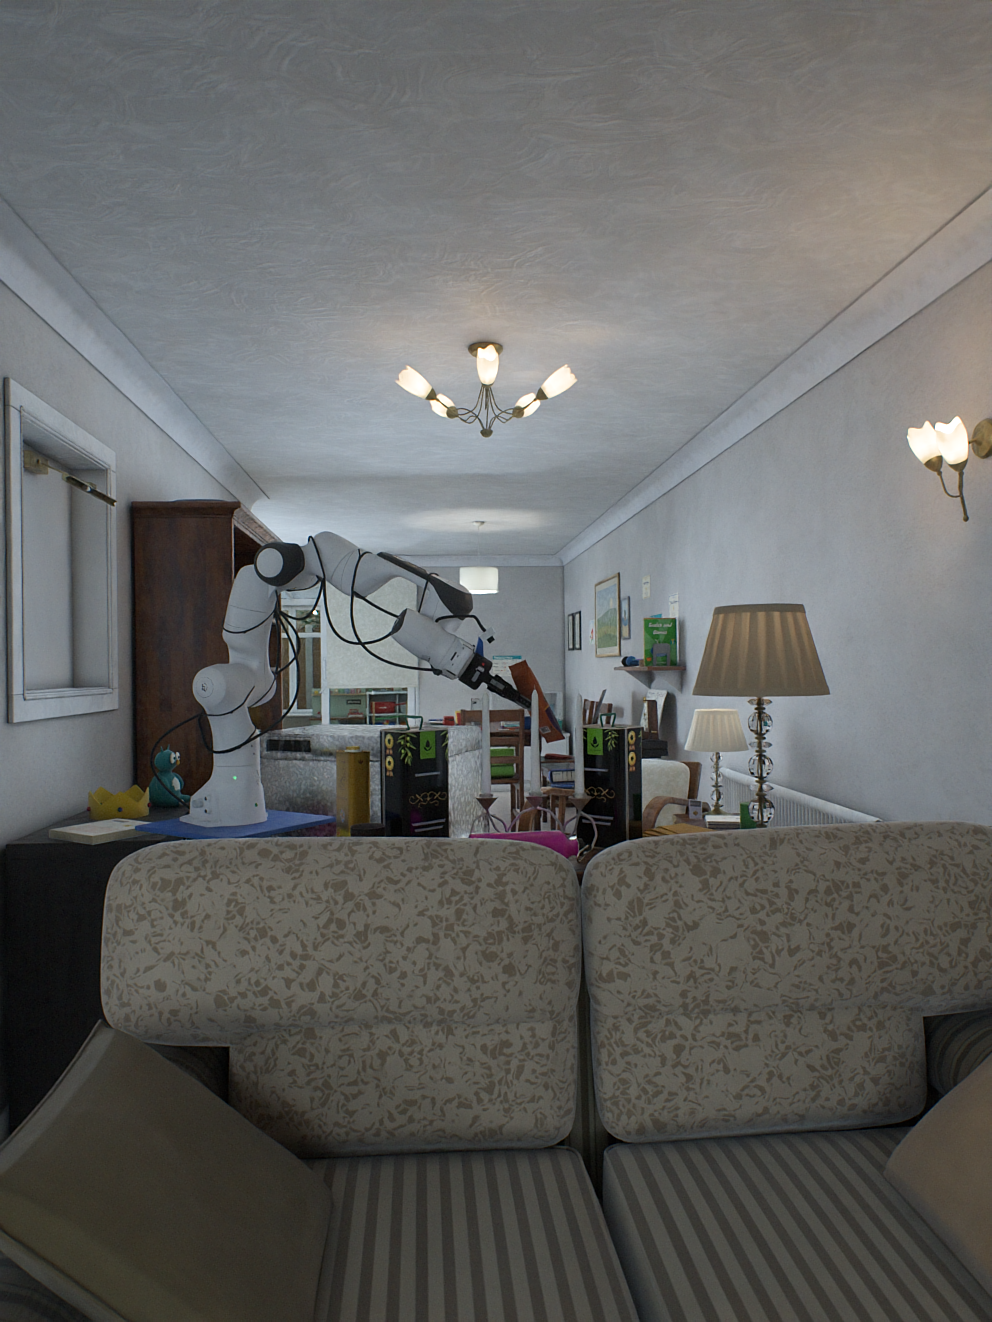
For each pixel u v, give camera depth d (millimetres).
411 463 5136
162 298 2821
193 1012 1391
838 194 2247
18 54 1701
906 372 2804
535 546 8743
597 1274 1145
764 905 1456
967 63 1761
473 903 1436
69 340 2892
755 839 1529
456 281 2724
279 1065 1408
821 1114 1468
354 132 1961
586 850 1876
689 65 1756
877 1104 1475
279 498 6132
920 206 2311
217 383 3662
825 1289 1098
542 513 6866
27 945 2387
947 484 2594
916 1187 1237
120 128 1936
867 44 1703
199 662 3516
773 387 3730
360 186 2181
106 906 1440
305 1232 1114
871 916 1463
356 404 3977
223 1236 997
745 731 4235
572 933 1494
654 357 3419
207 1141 1117
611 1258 1194
